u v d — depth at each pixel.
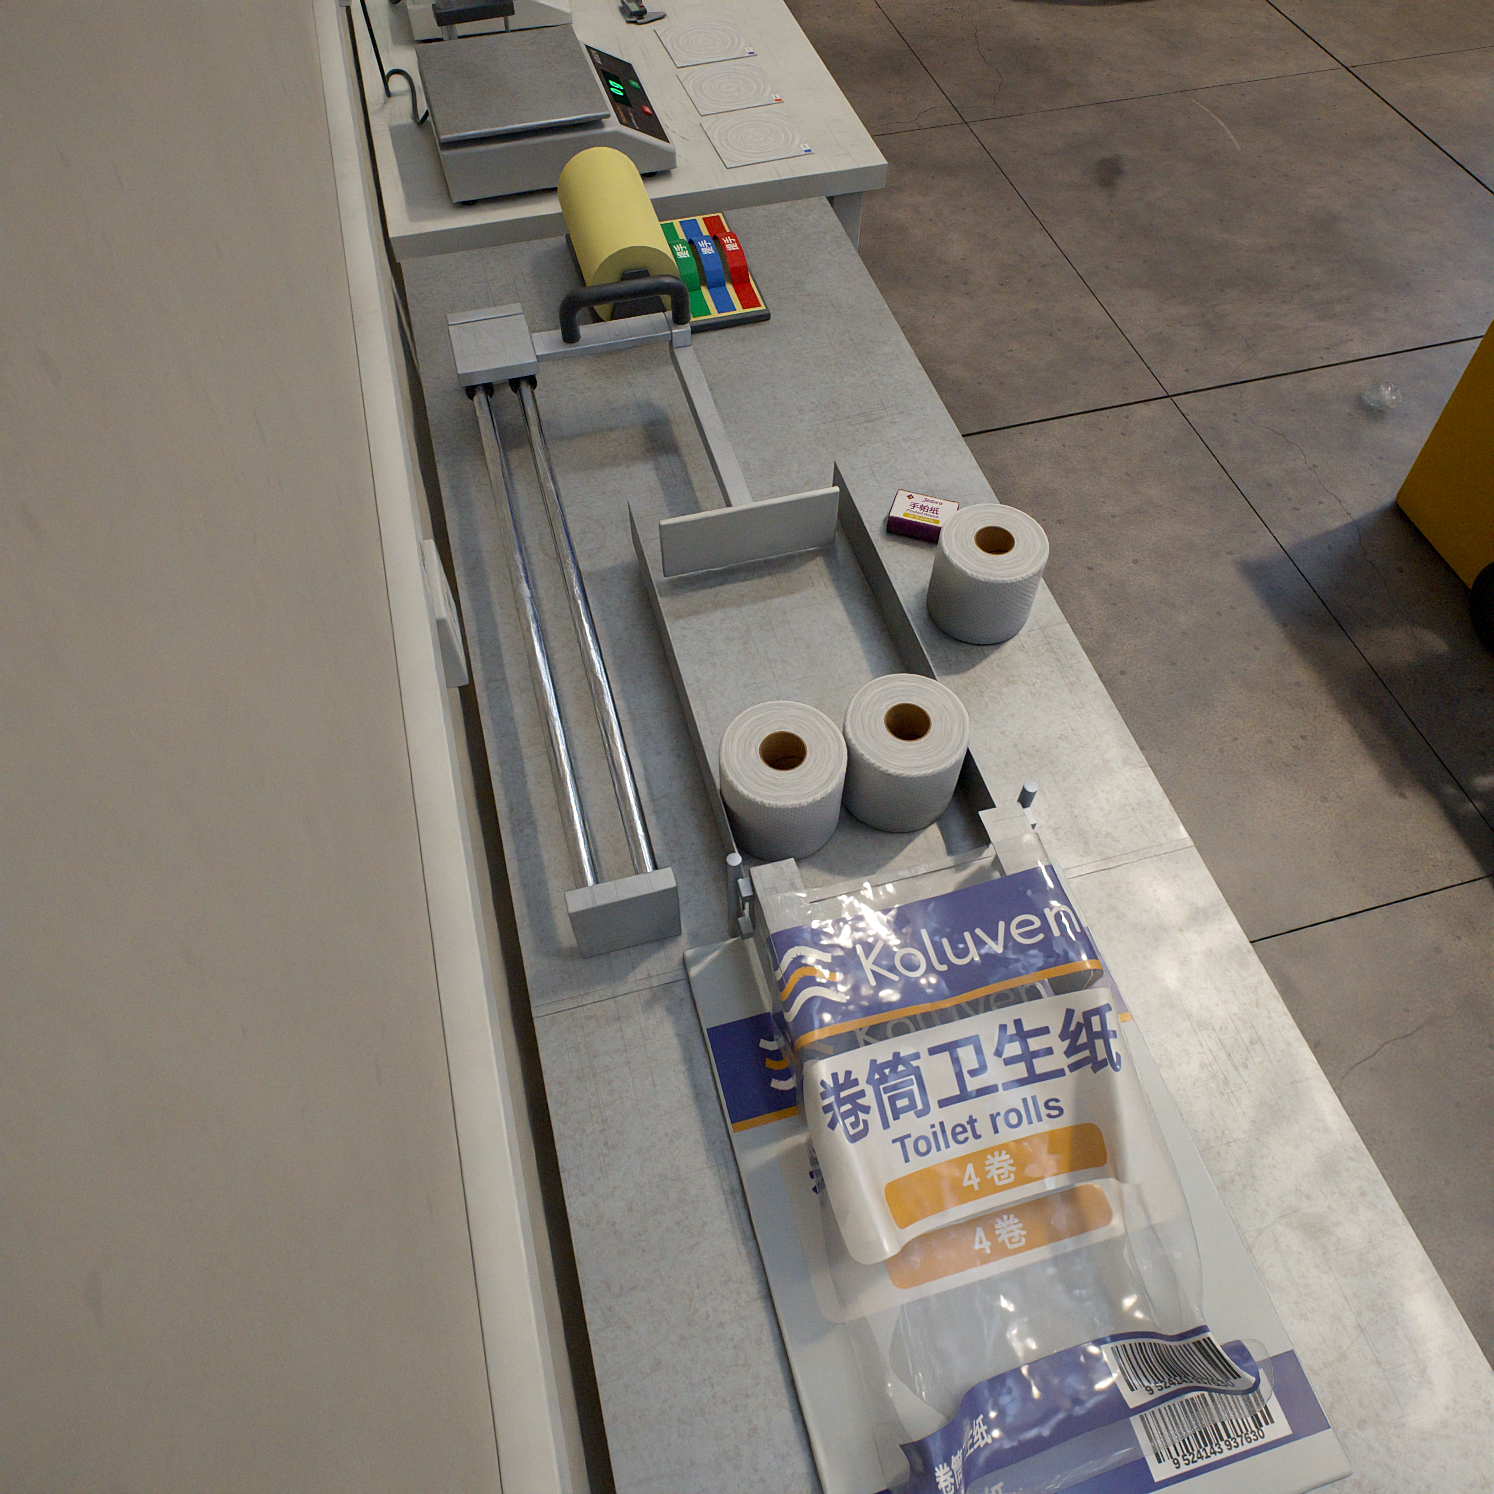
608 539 1.231
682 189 1.624
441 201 1.604
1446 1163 1.630
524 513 1.253
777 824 0.921
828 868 0.977
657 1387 0.776
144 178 0.402
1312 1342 0.794
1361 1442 0.760
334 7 1.286
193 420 0.393
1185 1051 0.911
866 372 1.393
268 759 0.389
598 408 1.353
